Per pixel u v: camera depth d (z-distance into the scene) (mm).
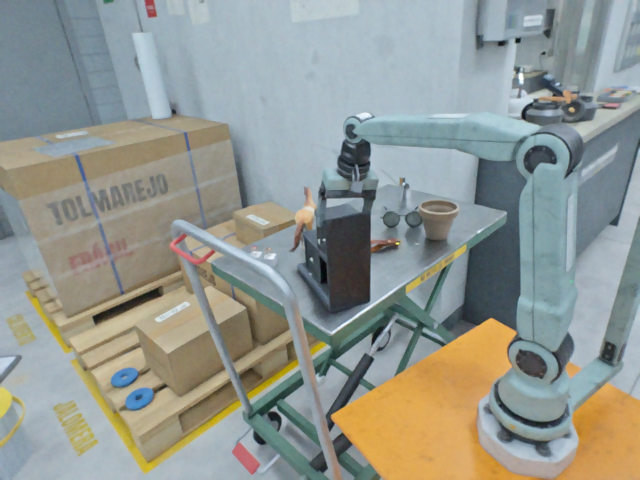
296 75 2113
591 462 782
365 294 991
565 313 656
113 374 1782
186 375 1638
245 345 1829
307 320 961
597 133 1903
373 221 1420
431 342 2050
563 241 618
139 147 2176
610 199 2670
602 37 2525
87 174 2042
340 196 879
